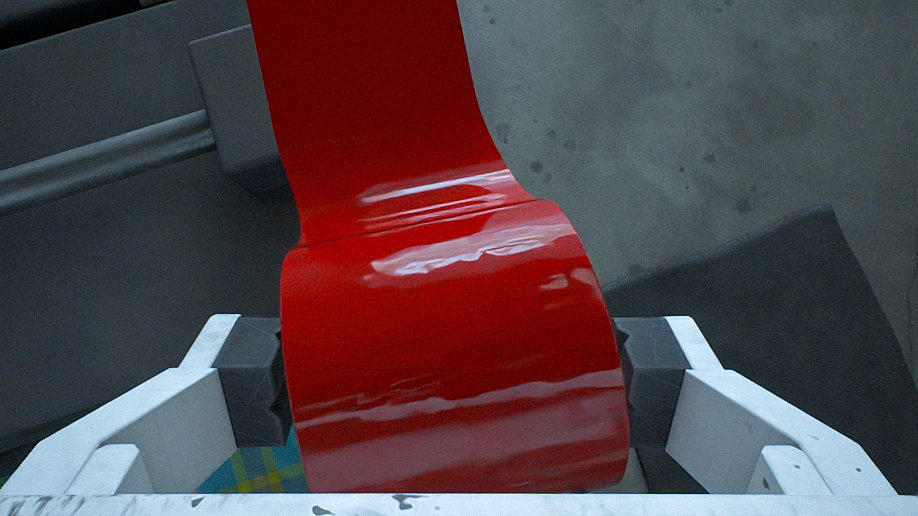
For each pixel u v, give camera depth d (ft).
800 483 0.242
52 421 0.876
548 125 4.327
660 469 3.919
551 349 0.296
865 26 4.488
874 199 4.273
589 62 4.410
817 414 4.010
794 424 0.272
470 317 0.299
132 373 0.882
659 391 0.319
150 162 0.820
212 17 0.975
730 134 4.336
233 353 0.318
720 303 4.118
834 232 4.213
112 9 1.016
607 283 4.148
